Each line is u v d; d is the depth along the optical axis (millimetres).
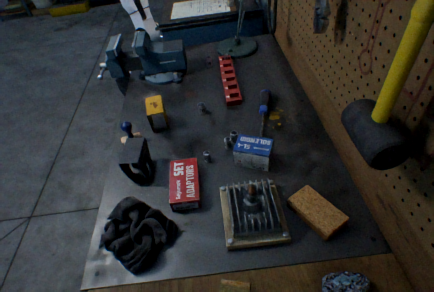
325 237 569
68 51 3547
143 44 984
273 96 937
